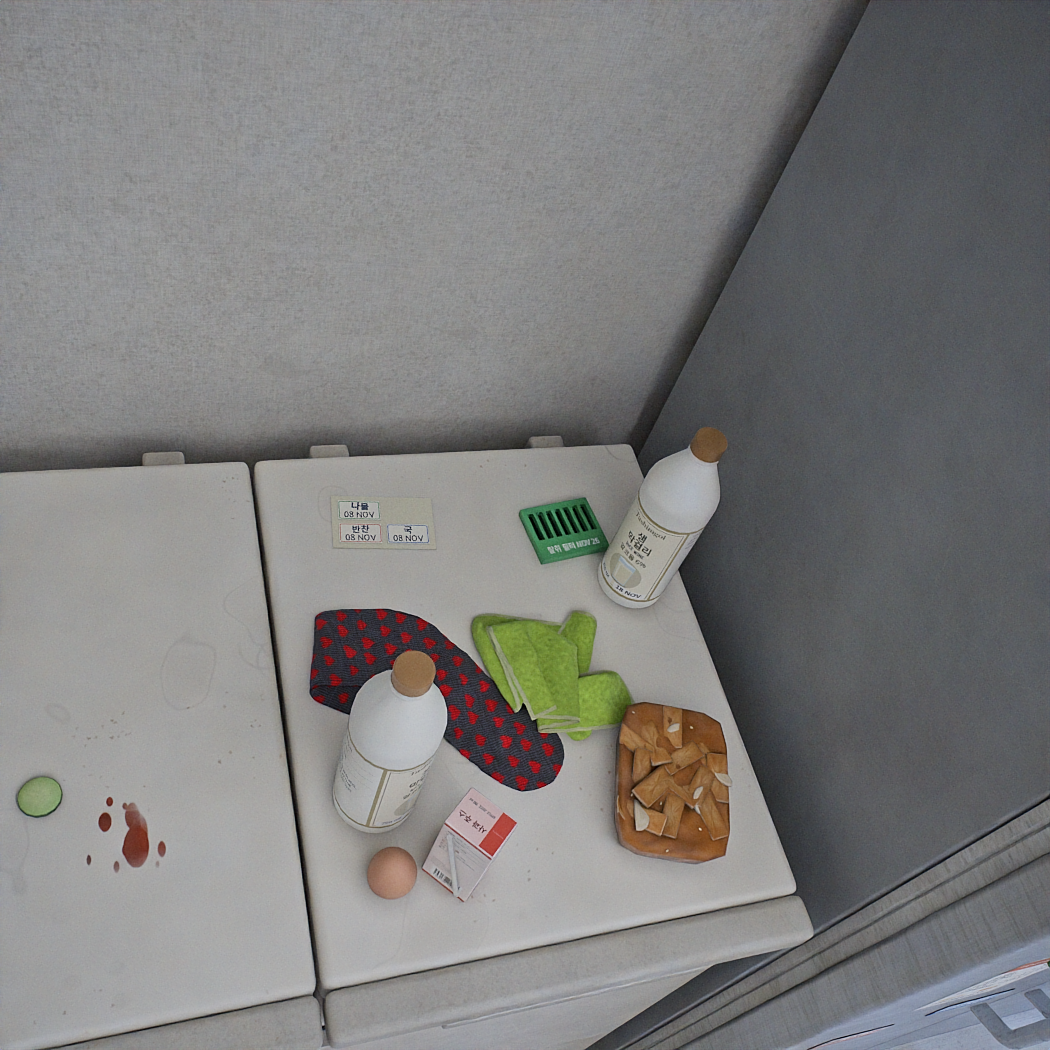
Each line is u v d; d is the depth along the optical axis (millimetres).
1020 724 794
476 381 1268
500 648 1061
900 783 930
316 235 1031
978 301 806
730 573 1184
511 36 905
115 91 861
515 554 1163
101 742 940
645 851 967
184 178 943
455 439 1352
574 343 1253
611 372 1315
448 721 1015
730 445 1166
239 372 1160
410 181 1004
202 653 1011
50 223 949
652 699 1096
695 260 1186
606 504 1234
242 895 893
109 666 982
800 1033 1111
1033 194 750
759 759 1152
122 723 954
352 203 1009
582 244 1125
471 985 893
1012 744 803
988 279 795
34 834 883
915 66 853
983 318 802
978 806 842
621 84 971
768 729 1131
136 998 831
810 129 990
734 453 1159
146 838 901
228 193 967
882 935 979
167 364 1125
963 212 814
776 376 1071
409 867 888
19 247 962
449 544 1150
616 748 1041
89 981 830
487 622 1091
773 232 1059
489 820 854
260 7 833
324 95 909
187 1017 835
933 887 912
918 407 876
